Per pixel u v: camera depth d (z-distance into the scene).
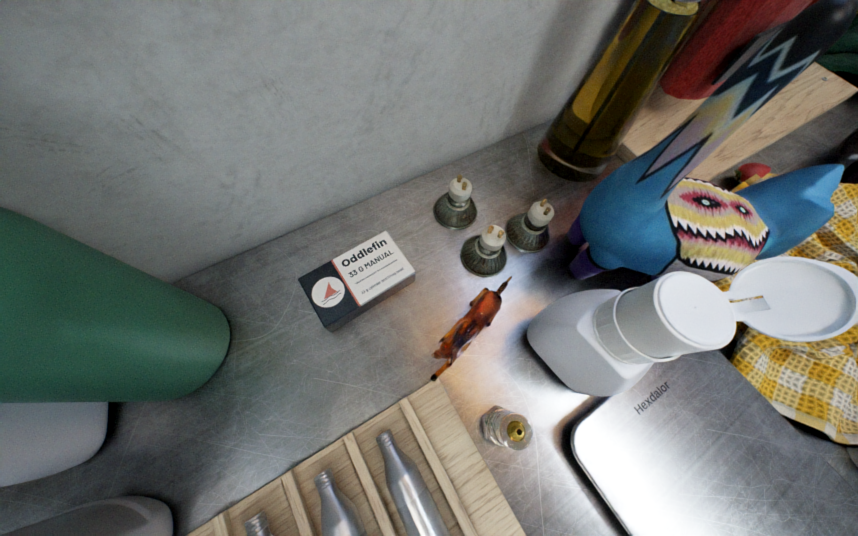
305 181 0.280
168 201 0.227
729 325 0.145
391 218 0.335
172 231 0.250
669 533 0.216
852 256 0.315
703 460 0.236
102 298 0.160
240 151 0.224
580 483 0.241
